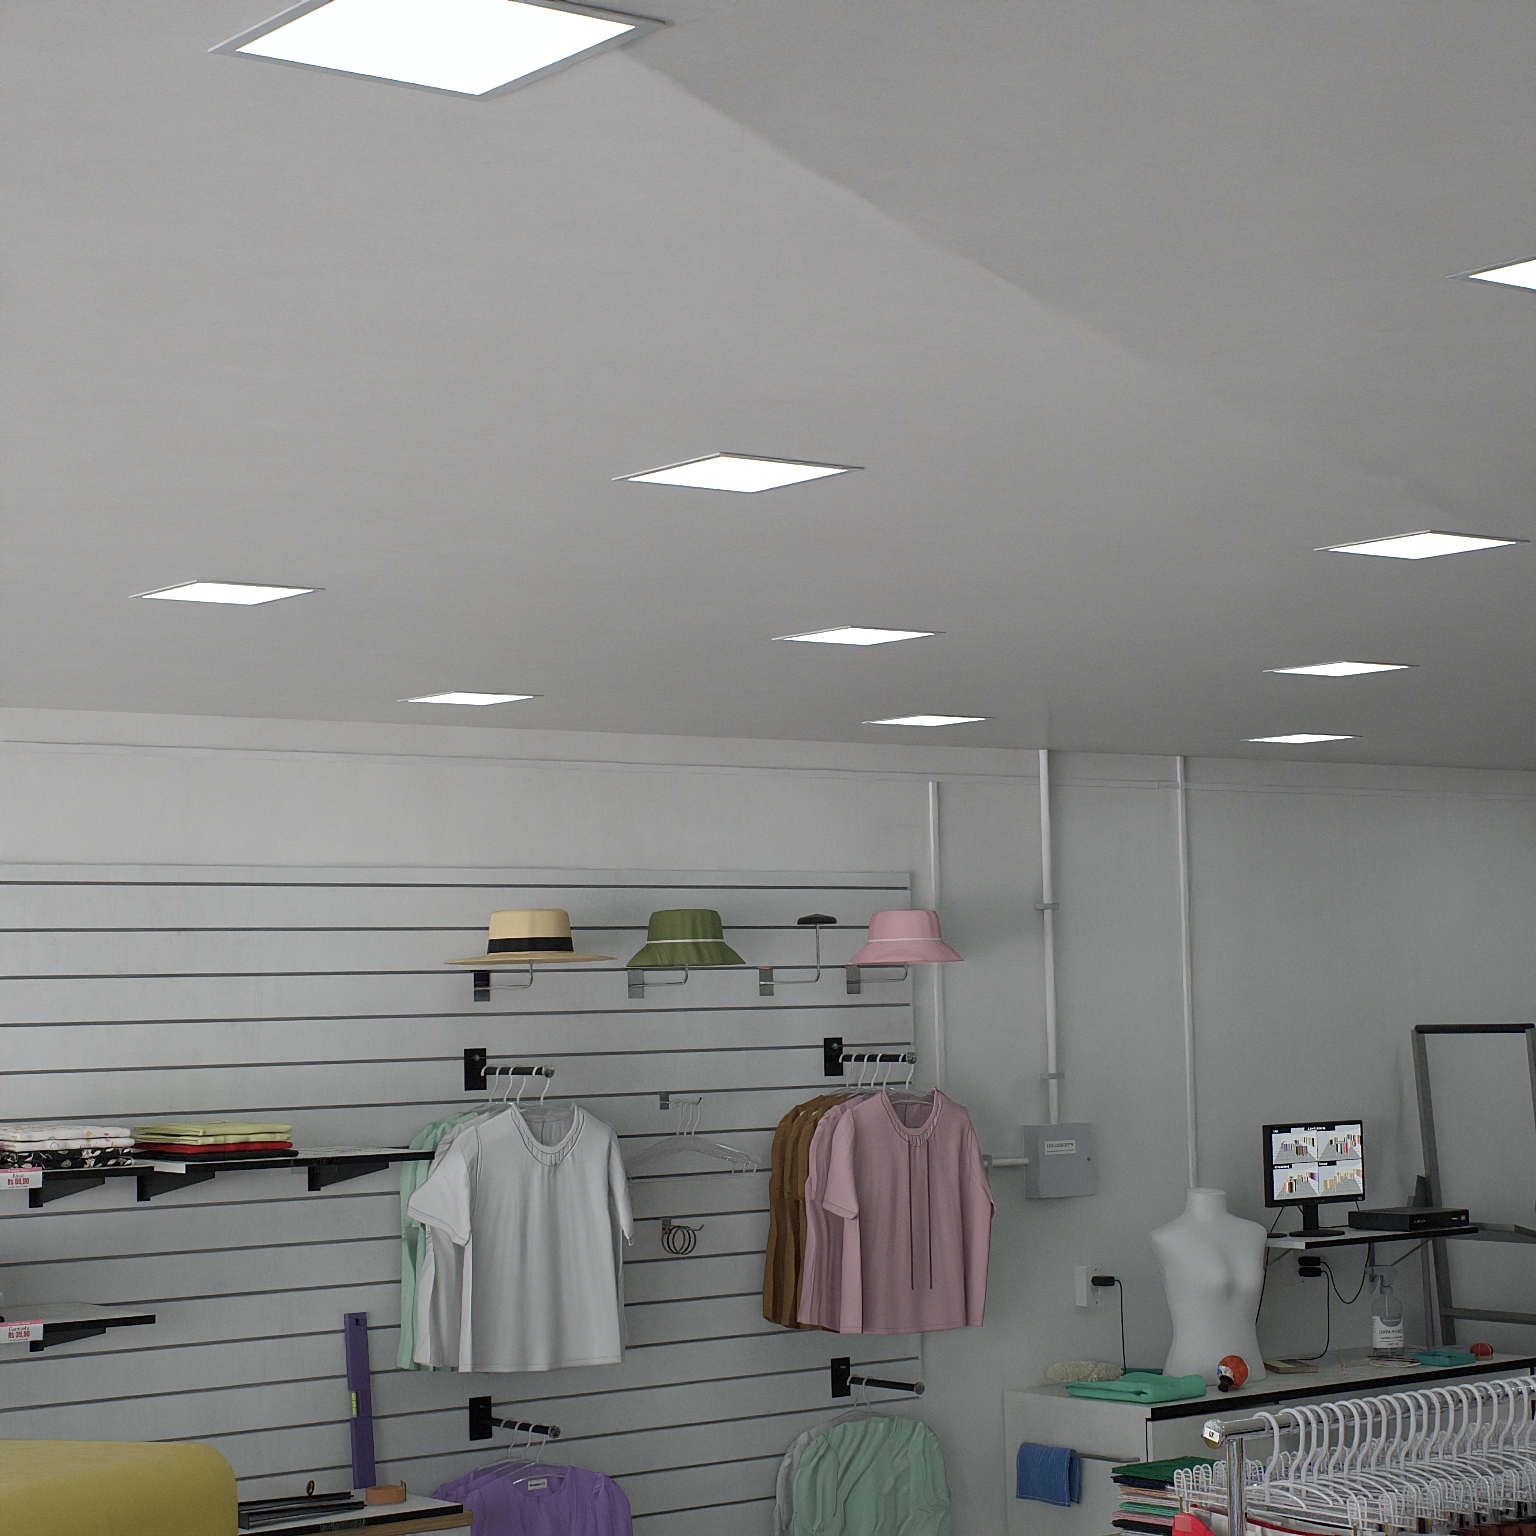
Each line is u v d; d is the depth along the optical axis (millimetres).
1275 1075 9183
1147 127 2475
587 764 7788
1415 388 3576
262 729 7263
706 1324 7875
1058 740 8391
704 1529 7828
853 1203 7741
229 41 2196
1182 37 2244
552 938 7317
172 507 4225
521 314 3095
